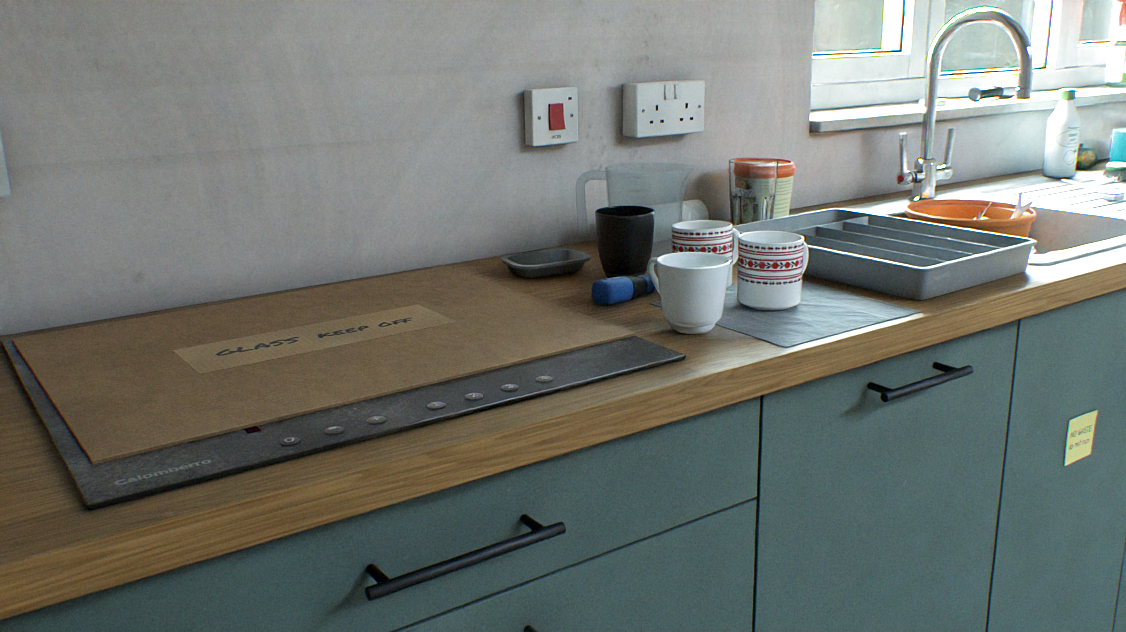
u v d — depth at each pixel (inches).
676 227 53.70
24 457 33.95
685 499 43.77
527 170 62.62
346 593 35.12
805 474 48.08
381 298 51.59
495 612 39.09
